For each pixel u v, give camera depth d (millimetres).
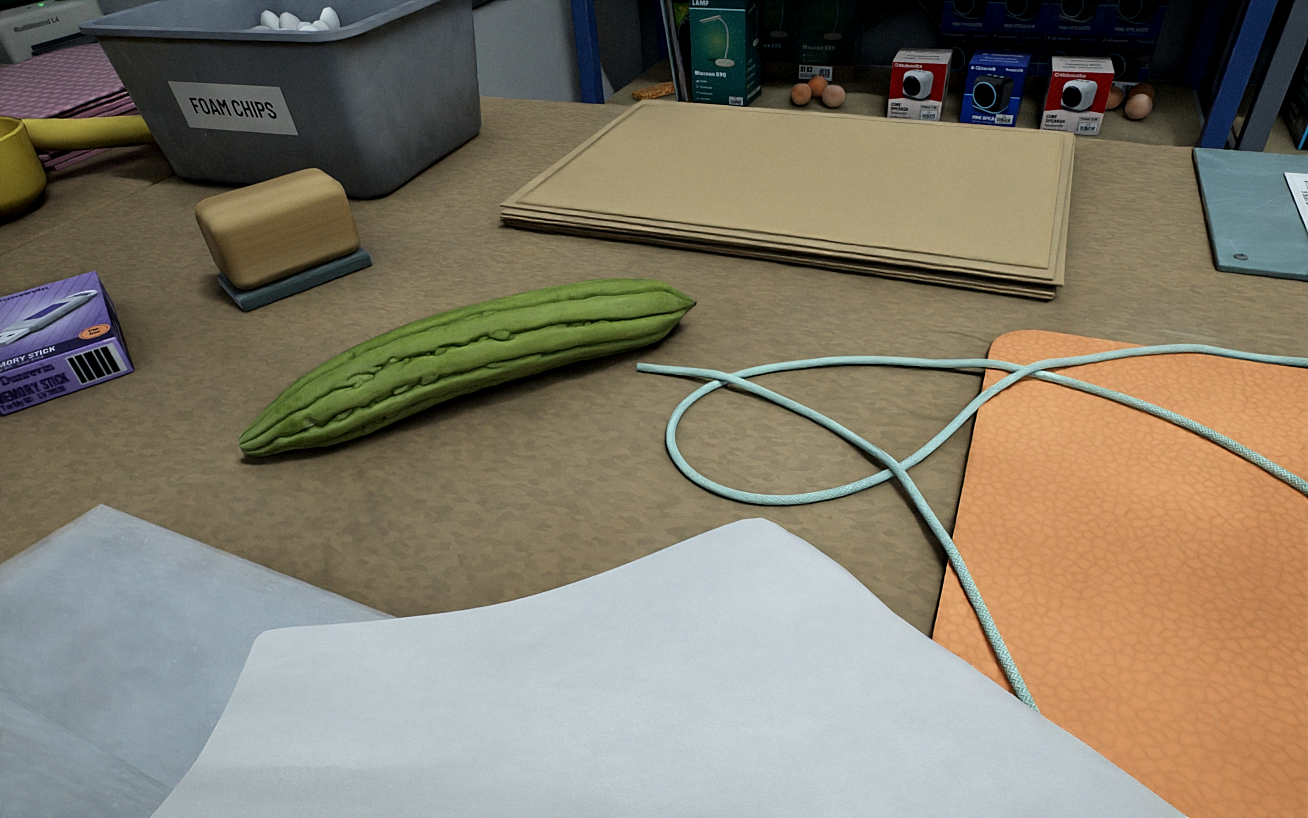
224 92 509
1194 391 317
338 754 150
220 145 541
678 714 173
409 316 410
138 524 302
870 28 1868
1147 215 446
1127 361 335
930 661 189
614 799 141
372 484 312
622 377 357
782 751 158
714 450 315
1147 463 287
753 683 182
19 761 228
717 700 177
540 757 156
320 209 424
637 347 370
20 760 229
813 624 203
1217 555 253
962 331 368
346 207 434
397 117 520
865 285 405
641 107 605
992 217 428
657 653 199
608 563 273
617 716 174
